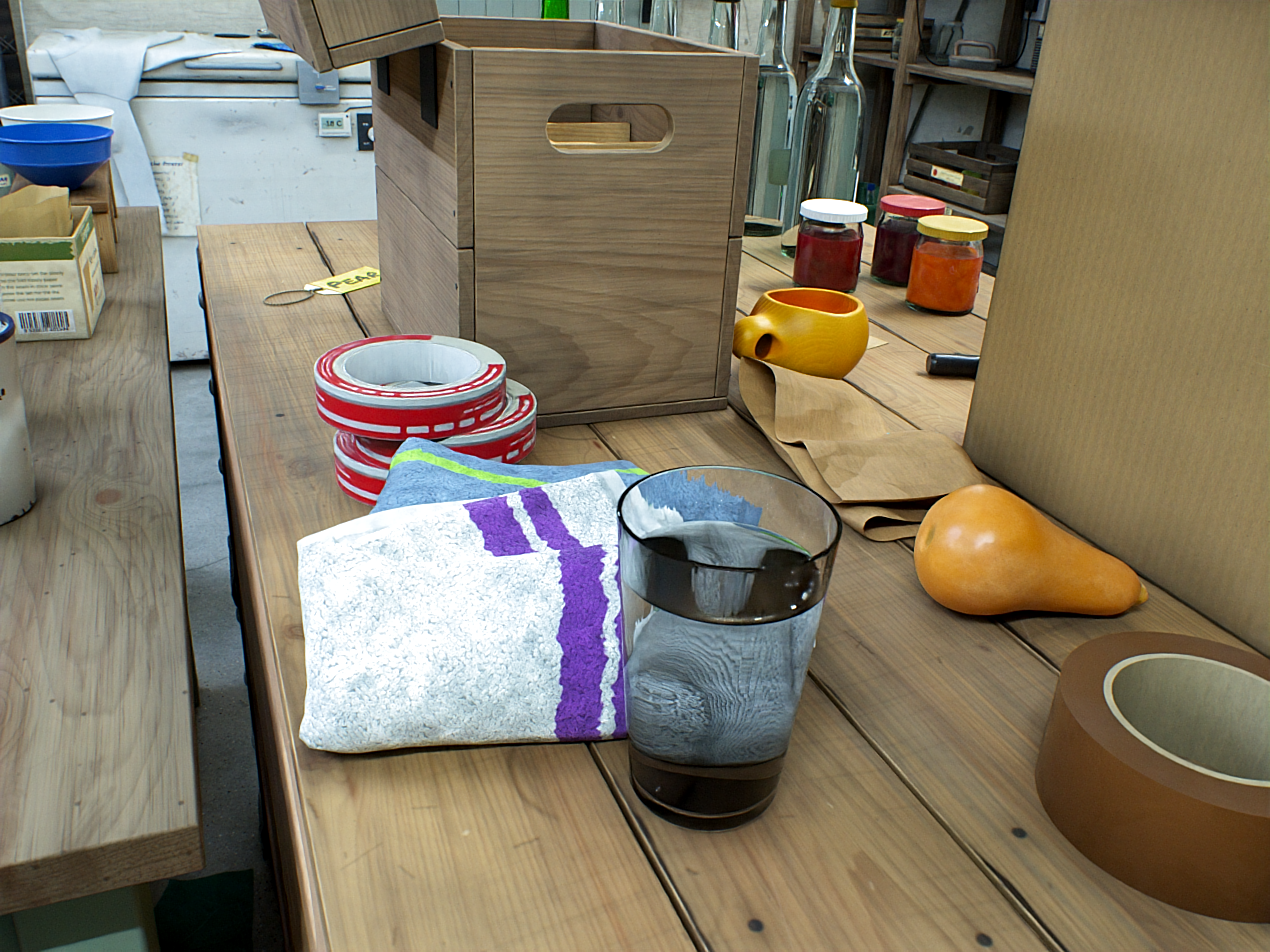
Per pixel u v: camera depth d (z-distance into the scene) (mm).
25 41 3242
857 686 513
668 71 693
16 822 492
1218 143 544
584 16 3836
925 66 3482
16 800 504
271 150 3009
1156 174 580
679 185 727
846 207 1097
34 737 543
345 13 611
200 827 504
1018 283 686
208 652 1963
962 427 810
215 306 971
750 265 1200
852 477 668
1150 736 480
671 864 407
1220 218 548
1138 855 403
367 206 3166
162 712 566
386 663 437
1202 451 574
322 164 3073
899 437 718
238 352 869
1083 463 652
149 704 571
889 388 876
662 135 840
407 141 793
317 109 3009
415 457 563
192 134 2921
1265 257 527
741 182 743
